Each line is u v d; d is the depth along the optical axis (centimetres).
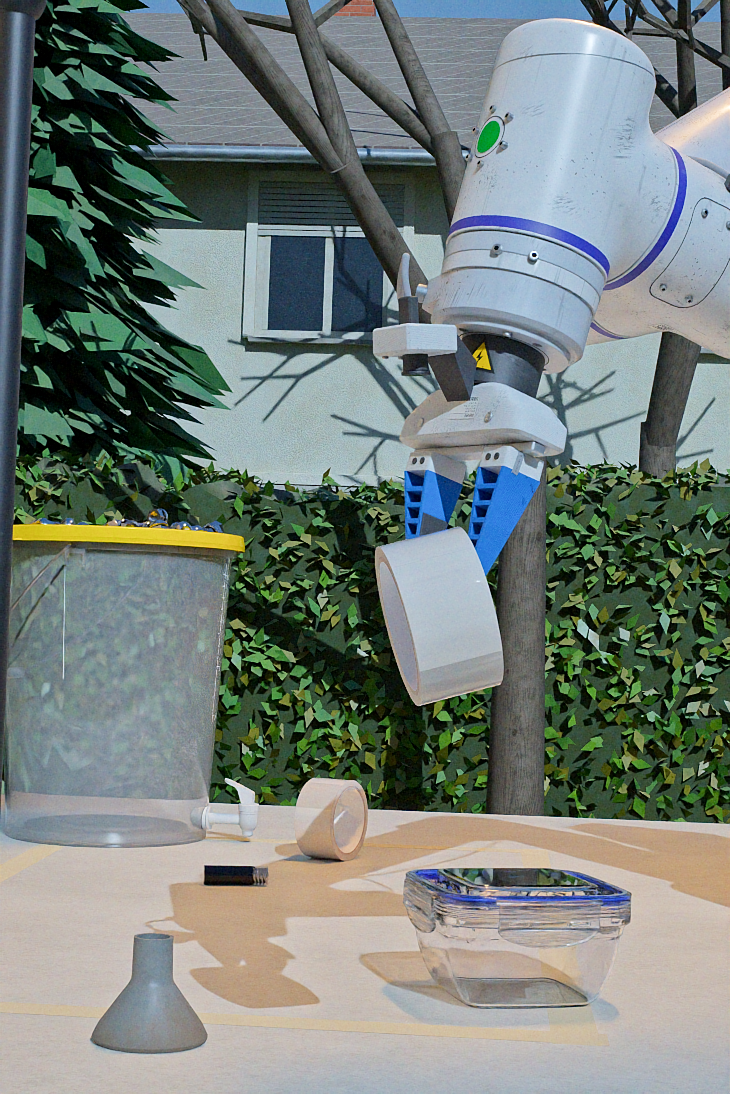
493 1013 126.7
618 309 114.9
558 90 103.7
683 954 153.1
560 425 100.9
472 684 98.9
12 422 83.7
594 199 103.4
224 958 144.1
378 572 103.3
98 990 130.0
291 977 137.3
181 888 181.3
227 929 157.9
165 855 206.5
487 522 100.3
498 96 105.9
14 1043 113.0
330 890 183.4
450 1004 129.3
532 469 101.0
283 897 177.6
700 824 261.6
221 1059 110.7
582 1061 113.3
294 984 134.6
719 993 136.7
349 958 146.0
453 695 99.8
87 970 137.3
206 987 132.4
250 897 176.9
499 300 101.7
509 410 100.0
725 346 115.3
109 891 177.6
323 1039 117.0
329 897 178.6
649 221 106.4
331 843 203.9
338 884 187.9
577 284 102.9
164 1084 104.2
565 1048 116.8
